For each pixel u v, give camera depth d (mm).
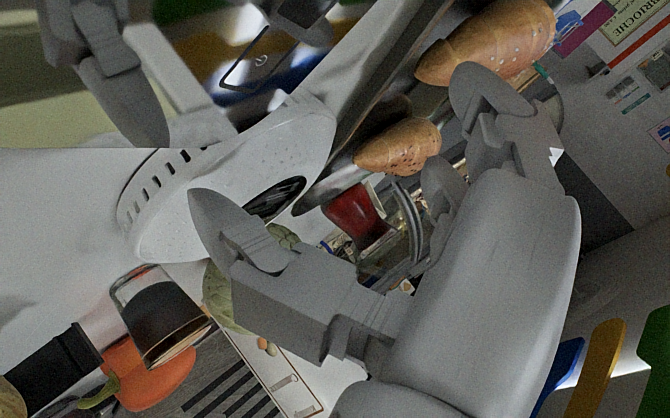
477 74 198
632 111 6263
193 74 127
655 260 5449
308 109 212
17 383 305
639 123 6267
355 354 146
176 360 438
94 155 166
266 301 133
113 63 104
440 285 118
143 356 288
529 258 117
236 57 134
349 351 146
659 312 4069
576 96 6643
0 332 244
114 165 181
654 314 4099
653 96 6036
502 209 128
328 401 479
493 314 111
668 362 3410
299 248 149
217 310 367
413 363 109
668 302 4414
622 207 6861
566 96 6731
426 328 113
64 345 311
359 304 133
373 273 4554
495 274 115
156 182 190
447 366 107
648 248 5914
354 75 270
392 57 263
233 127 172
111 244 243
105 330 384
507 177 137
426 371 107
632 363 3944
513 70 303
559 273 116
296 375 487
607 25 4069
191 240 214
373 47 253
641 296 4899
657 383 3288
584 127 6746
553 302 112
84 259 236
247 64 141
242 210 159
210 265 372
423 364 108
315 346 137
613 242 7070
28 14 81
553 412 3967
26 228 177
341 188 454
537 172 145
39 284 226
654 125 6163
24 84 92
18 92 93
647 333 3930
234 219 153
